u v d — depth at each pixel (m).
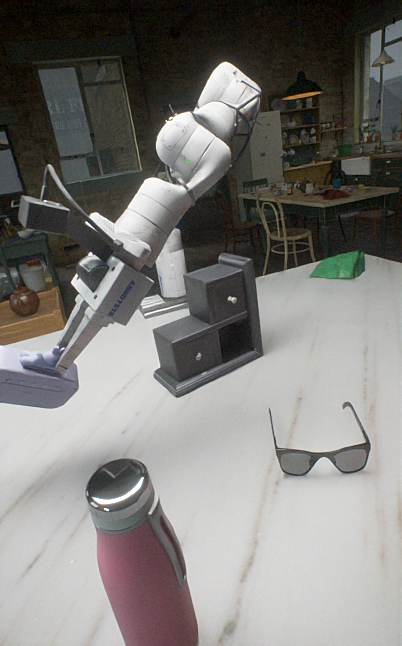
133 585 0.300
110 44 5.393
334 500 0.501
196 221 7.905
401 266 1.277
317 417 0.654
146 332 1.081
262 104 6.400
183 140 0.495
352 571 0.417
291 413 0.674
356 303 1.057
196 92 6.010
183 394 0.776
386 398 0.673
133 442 0.663
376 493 0.502
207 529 0.489
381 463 0.545
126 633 0.330
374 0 5.878
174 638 0.337
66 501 0.564
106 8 5.258
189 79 5.927
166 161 0.521
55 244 5.983
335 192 3.448
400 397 0.670
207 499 0.532
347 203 3.468
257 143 5.982
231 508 0.513
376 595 0.393
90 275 0.485
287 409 0.686
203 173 0.507
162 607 0.317
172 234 1.115
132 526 0.289
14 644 0.401
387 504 0.485
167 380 0.798
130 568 0.298
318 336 0.916
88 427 0.720
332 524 0.471
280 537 0.465
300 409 0.680
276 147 6.117
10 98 5.188
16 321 1.783
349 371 0.765
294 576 0.421
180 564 0.335
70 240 6.046
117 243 0.449
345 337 0.893
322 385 0.736
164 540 0.310
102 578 0.314
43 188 0.455
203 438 0.648
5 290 5.061
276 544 0.458
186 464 0.598
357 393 0.698
